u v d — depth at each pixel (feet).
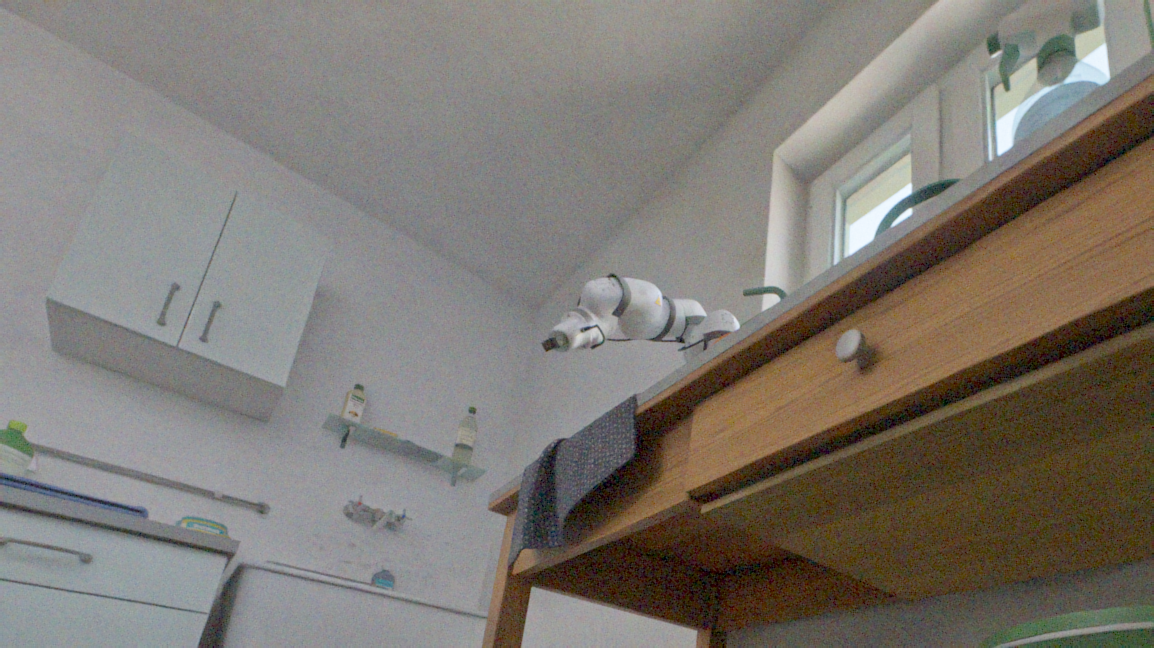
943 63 5.415
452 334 9.302
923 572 3.052
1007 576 3.030
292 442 7.688
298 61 6.959
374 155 7.929
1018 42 2.054
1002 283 1.663
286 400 7.722
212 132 7.711
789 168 6.368
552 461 3.251
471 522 9.022
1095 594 3.021
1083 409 1.728
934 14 5.088
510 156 7.808
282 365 6.816
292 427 7.715
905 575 3.109
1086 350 1.554
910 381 1.806
